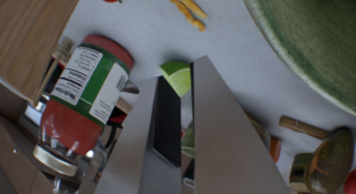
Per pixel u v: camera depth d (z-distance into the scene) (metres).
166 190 0.068
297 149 0.353
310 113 0.227
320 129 0.248
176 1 0.156
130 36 0.240
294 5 0.065
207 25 0.176
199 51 0.215
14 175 1.134
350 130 0.212
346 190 0.299
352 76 0.069
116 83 0.264
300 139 0.307
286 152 0.392
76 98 0.233
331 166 0.203
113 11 0.207
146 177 0.061
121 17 0.212
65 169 0.228
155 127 0.074
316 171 0.223
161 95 0.083
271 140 0.343
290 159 0.425
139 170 0.061
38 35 0.051
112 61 0.256
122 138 0.075
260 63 0.191
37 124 1.920
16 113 2.163
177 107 0.093
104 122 0.263
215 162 0.051
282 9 0.059
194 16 0.172
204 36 0.191
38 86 0.064
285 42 0.059
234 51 0.192
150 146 0.069
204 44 0.202
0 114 1.966
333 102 0.067
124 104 0.501
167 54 0.245
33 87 0.058
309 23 0.069
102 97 0.250
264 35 0.057
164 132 0.076
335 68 0.069
